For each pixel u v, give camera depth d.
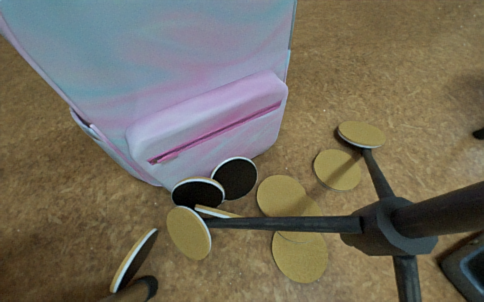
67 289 0.335
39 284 0.341
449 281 0.319
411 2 0.806
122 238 0.374
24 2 0.128
